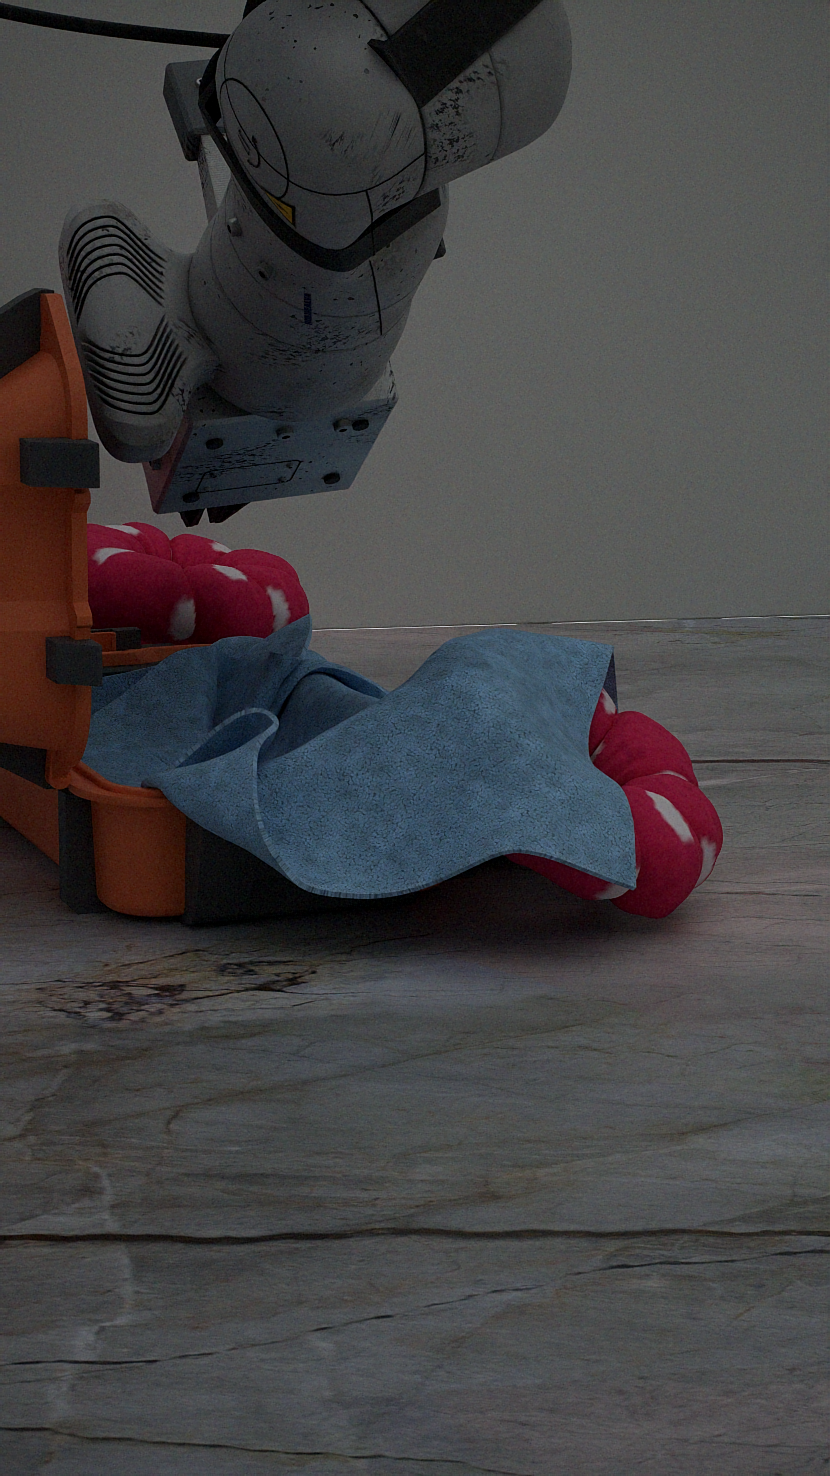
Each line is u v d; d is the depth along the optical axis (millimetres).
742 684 1422
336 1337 690
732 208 1550
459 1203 772
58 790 1029
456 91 918
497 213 1527
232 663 1231
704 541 1582
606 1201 774
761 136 1546
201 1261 734
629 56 1525
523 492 1558
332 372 1060
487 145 938
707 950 994
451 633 1545
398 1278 724
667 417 1565
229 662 1233
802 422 1579
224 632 1272
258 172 933
